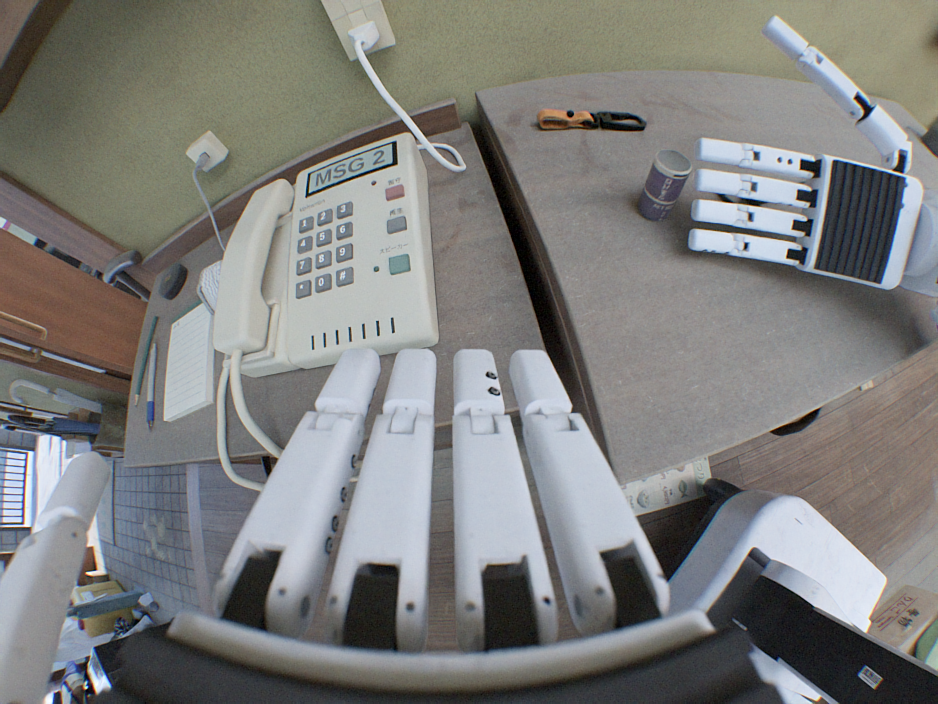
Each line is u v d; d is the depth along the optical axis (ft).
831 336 0.454
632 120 0.758
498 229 0.864
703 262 0.580
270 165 1.085
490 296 0.801
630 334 0.570
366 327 0.723
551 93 0.865
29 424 1.750
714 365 0.513
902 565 1.295
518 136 0.808
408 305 0.711
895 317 0.402
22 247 1.608
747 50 0.703
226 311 0.677
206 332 0.962
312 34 0.648
